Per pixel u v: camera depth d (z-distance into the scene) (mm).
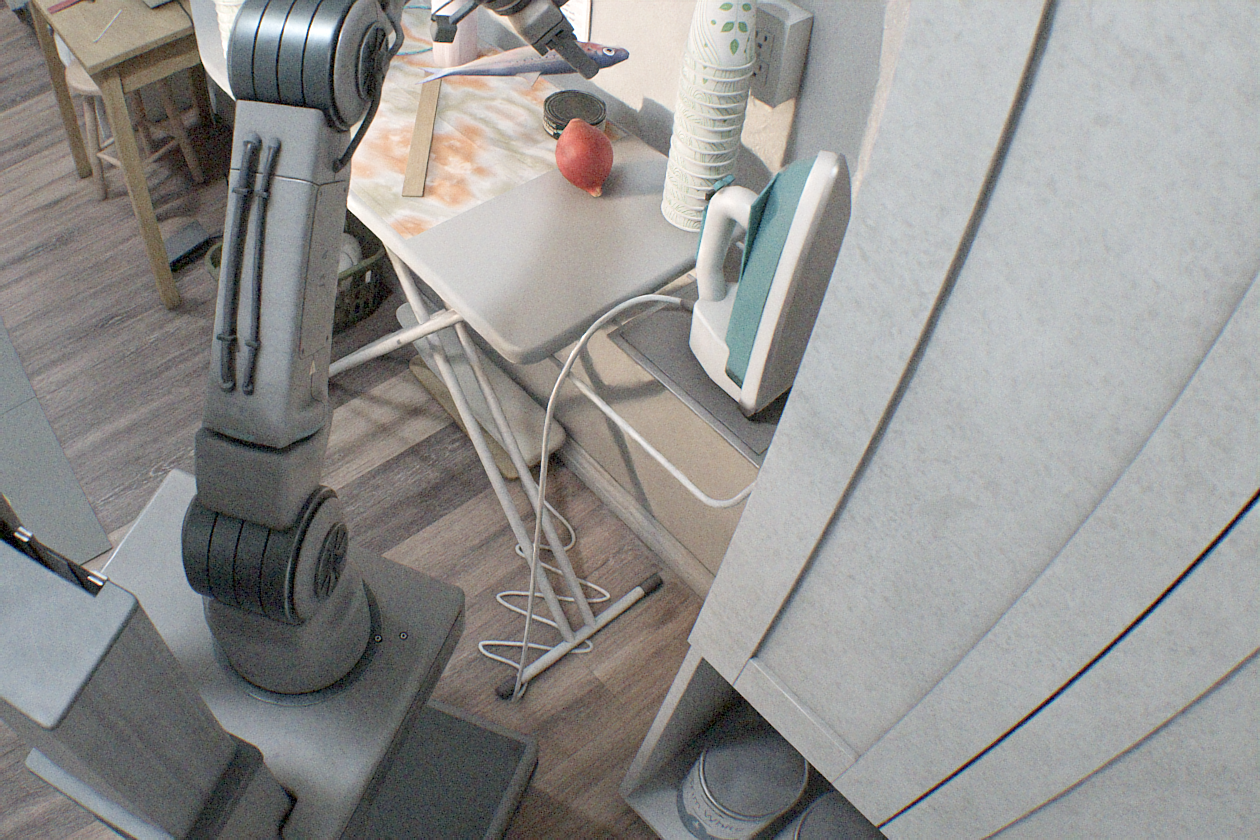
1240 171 302
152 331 2265
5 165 2777
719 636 863
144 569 899
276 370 650
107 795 571
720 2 905
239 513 688
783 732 837
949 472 541
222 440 668
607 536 1867
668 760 1396
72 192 2663
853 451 601
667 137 1293
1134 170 354
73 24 1892
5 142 2869
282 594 684
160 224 2548
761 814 1172
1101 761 483
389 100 1309
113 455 2004
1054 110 380
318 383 704
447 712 1364
